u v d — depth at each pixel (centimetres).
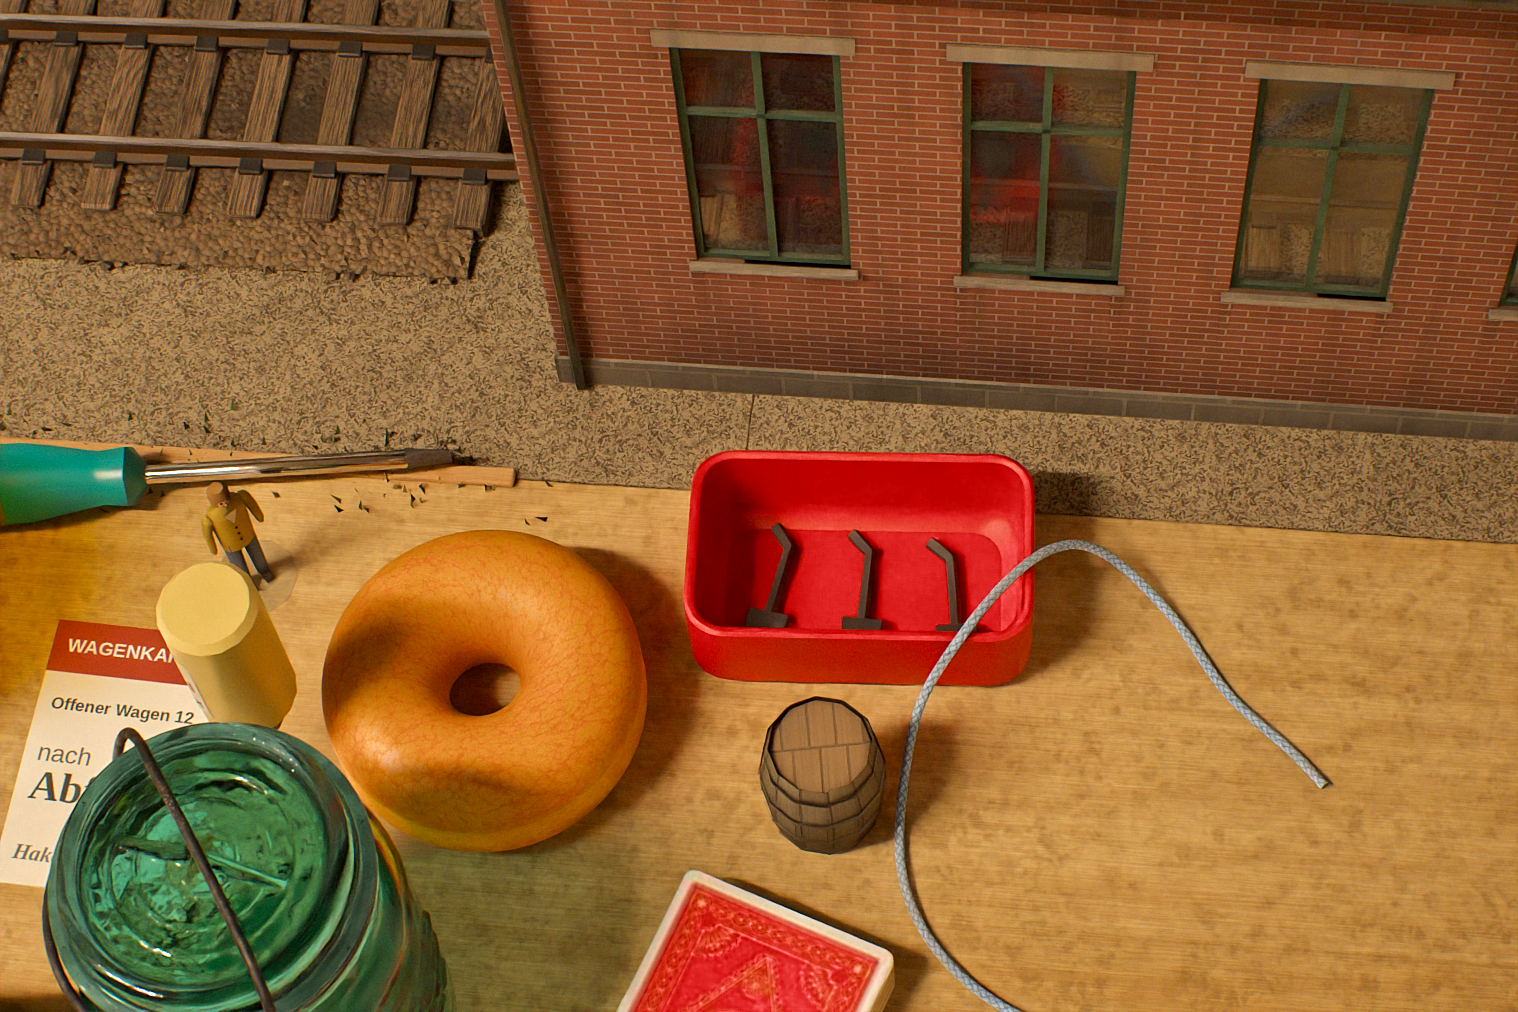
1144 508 86.4
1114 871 81.1
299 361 90.6
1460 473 86.3
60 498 86.8
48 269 92.9
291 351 90.8
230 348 91.0
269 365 90.6
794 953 78.8
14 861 83.0
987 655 81.6
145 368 90.8
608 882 81.8
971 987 79.4
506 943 81.2
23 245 93.0
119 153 93.6
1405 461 86.6
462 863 82.4
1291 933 79.9
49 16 95.7
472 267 91.9
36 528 88.4
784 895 81.3
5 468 86.6
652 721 84.1
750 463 84.3
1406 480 86.3
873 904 81.1
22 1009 81.0
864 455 83.8
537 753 79.4
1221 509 86.3
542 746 79.5
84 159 93.7
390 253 91.9
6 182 94.0
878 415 88.5
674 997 78.4
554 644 81.0
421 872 82.3
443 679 82.2
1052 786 82.4
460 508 87.8
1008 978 79.8
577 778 79.8
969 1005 79.5
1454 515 85.7
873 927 80.7
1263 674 83.6
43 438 89.9
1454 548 85.2
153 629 86.3
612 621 81.5
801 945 78.9
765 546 86.2
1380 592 84.7
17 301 92.4
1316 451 87.0
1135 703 83.5
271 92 94.7
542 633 81.3
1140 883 80.9
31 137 93.4
